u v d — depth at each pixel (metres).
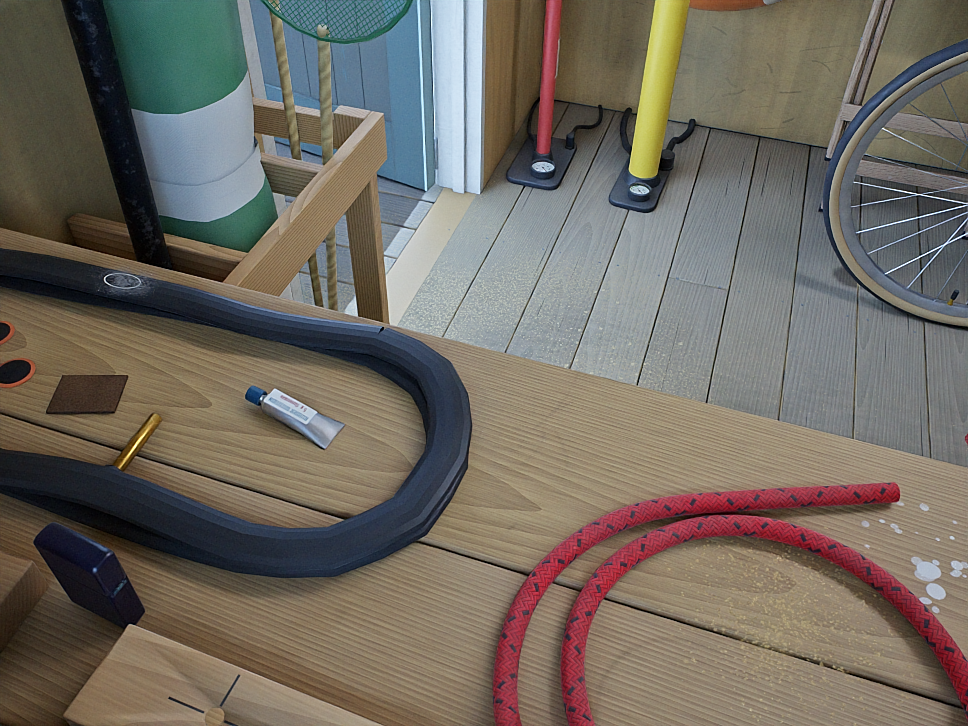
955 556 0.439
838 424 1.688
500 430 0.495
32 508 0.451
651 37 1.992
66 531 0.376
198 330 0.551
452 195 2.237
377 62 2.056
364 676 0.389
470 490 0.464
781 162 2.379
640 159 2.200
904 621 0.413
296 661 0.393
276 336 0.528
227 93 0.747
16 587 0.394
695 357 1.817
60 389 0.510
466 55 1.982
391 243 2.086
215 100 0.738
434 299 1.940
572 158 2.365
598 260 2.051
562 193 2.252
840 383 1.769
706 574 0.429
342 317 0.563
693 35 2.344
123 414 0.499
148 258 0.772
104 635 0.401
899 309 1.905
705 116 2.492
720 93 2.431
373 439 0.489
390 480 0.468
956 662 0.386
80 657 0.393
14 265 0.568
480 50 1.962
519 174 2.285
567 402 0.512
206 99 0.731
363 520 0.428
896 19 2.152
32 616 0.407
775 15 2.240
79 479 0.443
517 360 0.536
